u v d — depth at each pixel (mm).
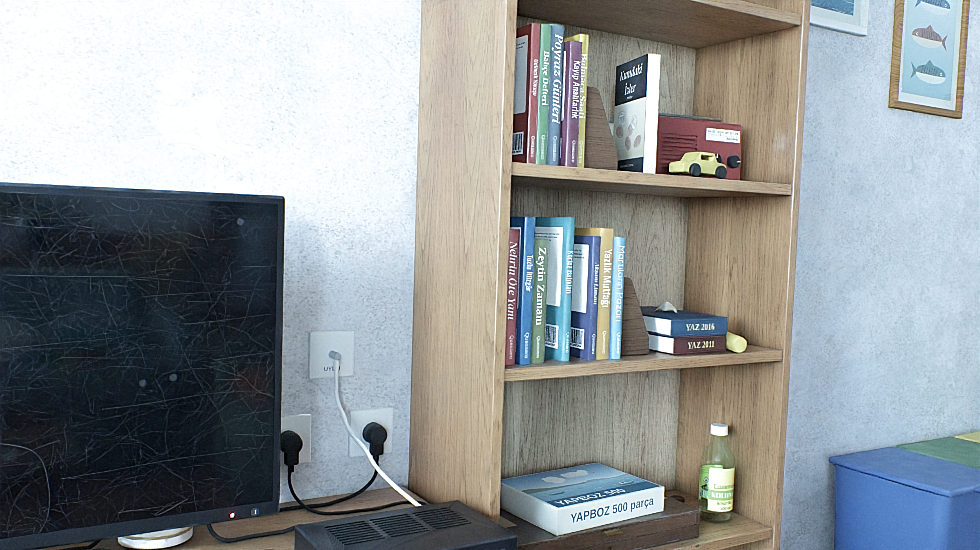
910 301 2280
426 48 1448
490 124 1271
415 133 1493
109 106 1238
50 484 1011
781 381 1603
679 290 1815
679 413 1835
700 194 1662
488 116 1276
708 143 1595
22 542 1001
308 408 1428
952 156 2332
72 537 1028
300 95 1383
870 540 1980
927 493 1851
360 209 1451
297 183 1391
